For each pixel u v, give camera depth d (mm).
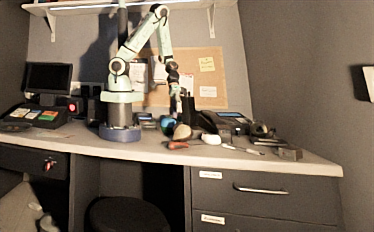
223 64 1252
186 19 1395
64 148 832
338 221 544
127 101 917
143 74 1386
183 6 1353
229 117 1048
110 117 940
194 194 678
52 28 1652
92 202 1056
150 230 746
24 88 1561
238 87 1208
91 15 1608
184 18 1400
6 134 931
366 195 500
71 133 998
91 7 1449
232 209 633
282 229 580
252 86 1150
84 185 934
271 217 596
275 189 611
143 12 1495
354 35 540
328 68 633
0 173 1161
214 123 979
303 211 574
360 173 519
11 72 1422
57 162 834
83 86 1431
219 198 652
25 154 880
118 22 1157
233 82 1222
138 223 788
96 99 1148
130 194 1167
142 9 1448
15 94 1446
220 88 1227
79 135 967
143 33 985
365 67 475
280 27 883
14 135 923
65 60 1587
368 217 491
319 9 662
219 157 676
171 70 974
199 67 1291
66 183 1287
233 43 1272
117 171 1219
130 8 1437
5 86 1348
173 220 958
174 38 1391
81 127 1124
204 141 833
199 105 1241
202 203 664
